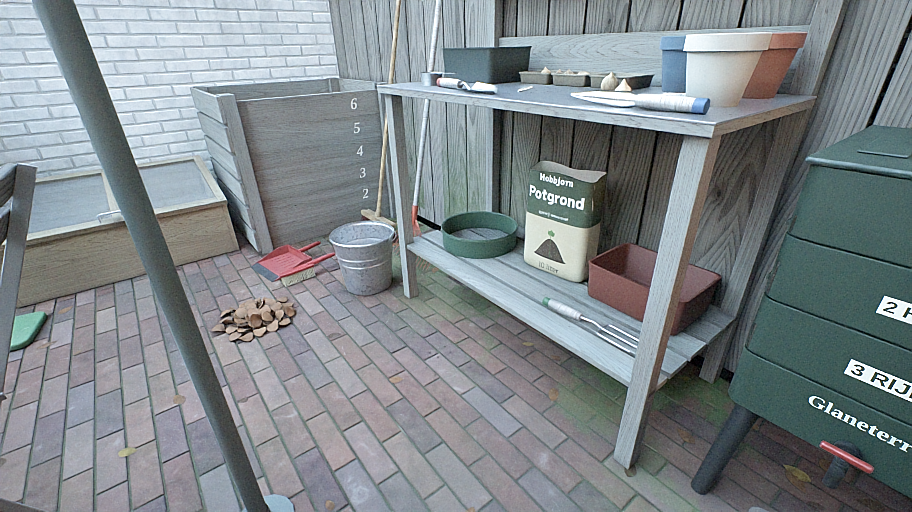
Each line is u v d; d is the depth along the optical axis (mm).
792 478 1034
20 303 1805
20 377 1421
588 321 1178
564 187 1294
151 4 2182
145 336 1612
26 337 1574
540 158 1672
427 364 1442
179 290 669
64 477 1082
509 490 1024
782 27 952
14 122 2027
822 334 707
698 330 1155
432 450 1135
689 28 1122
